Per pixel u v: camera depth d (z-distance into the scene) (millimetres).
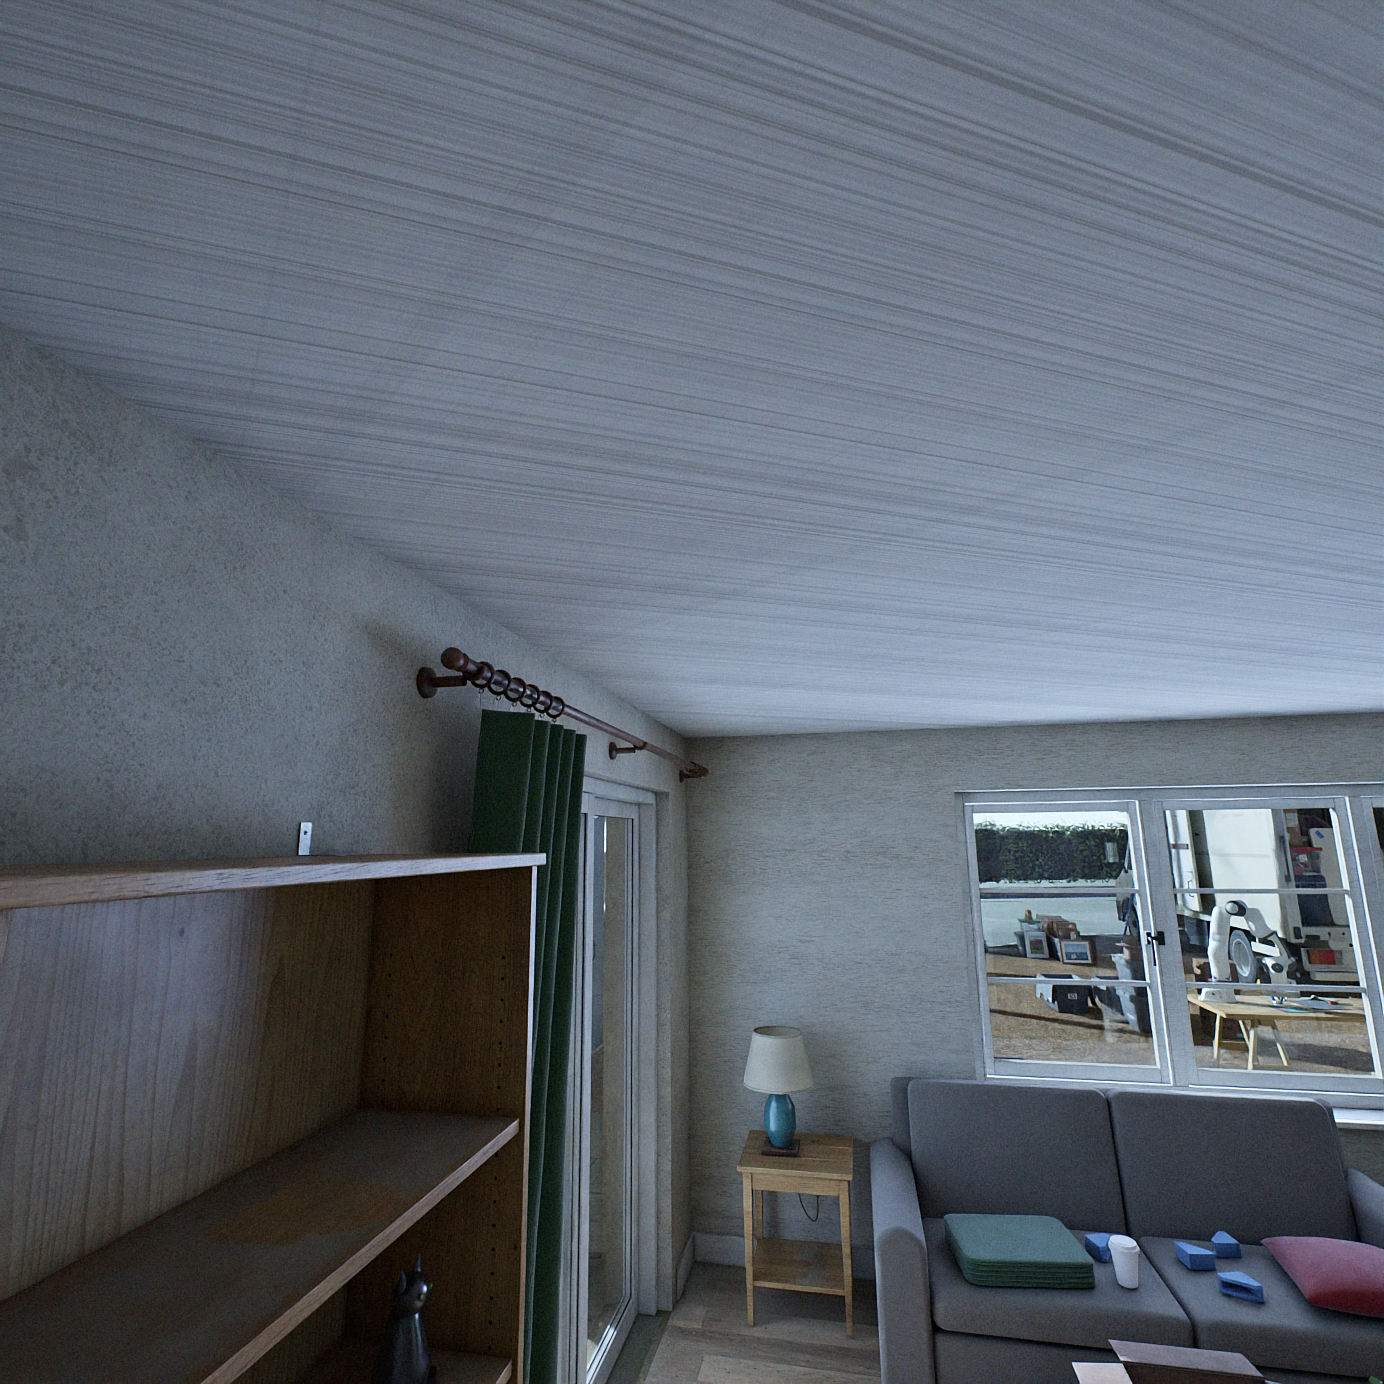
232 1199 928
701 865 3899
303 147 597
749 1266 3110
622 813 3302
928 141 597
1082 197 651
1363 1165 3119
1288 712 3388
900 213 666
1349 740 3415
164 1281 754
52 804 819
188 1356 643
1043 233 689
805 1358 2881
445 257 711
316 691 1237
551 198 647
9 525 791
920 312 791
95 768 868
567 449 1061
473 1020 1242
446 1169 1008
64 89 550
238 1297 727
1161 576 1601
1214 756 3514
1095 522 1323
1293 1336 2336
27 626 803
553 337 825
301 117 573
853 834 3776
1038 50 529
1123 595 1724
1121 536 1386
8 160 606
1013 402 956
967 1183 3114
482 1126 1159
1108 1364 1849
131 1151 862
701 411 970
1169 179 634
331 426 997
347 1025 1234
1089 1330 2440
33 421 820
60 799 828
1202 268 733
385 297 762
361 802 1336
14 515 796
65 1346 658
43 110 565
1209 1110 3046
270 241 690
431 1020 1256
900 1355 2528
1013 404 961
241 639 1088
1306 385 926
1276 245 706
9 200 644
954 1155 3158
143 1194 874
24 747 794
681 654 2232
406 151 602
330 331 812
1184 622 1947
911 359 868
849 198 650
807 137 593
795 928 3747
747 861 3856
